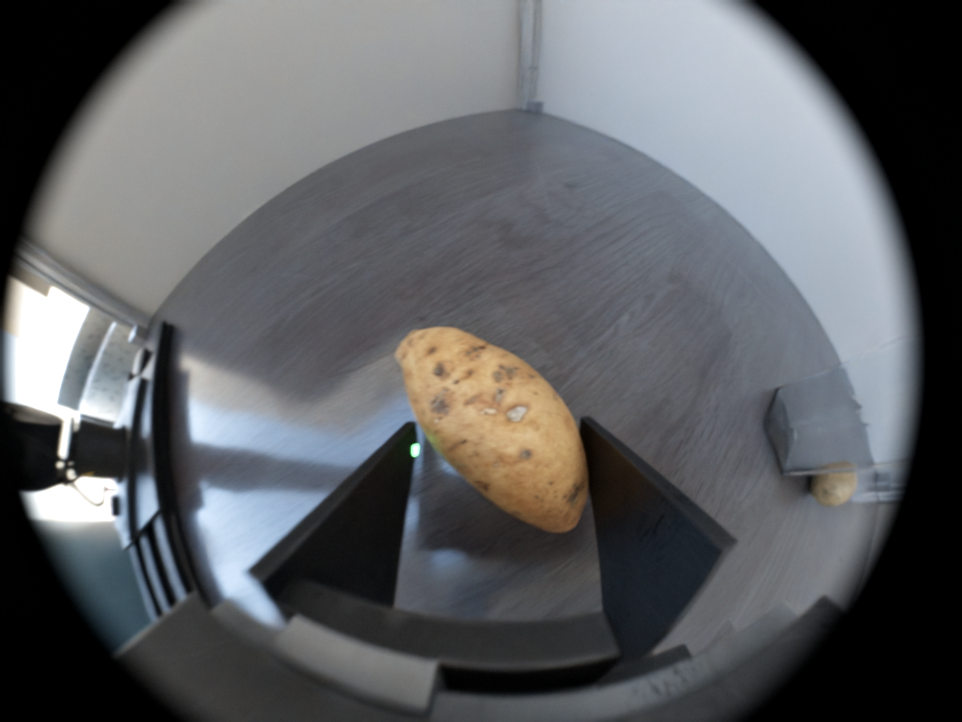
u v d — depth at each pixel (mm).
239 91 103
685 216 175
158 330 158
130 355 272
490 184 197
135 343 174
